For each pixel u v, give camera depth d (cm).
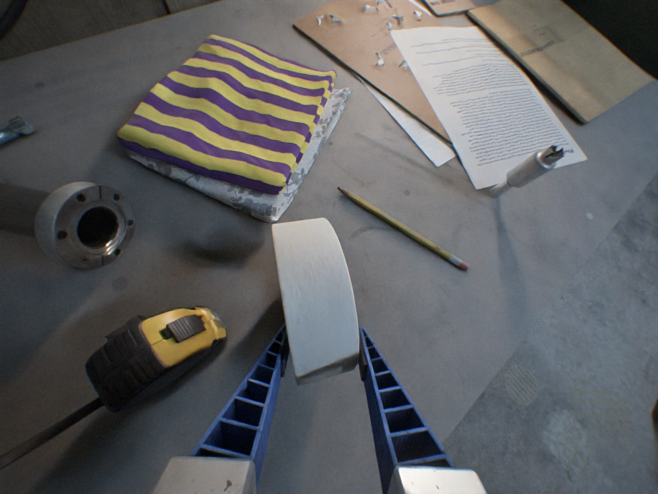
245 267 23.2
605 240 128.0
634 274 123.7
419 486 7.0
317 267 12.4
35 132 24.4
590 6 47.7
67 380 18.6
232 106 26.3
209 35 31.9
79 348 19.4
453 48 37.3
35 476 16.8
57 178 23.3
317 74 30.7
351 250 25.2
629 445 96.9
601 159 35.0
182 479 6.8
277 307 22.4
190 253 22.9
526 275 27.2
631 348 110.4
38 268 20.7
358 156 29.1
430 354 23.0
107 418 18.3
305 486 18.6
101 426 18.1
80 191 16.8
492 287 26.2
